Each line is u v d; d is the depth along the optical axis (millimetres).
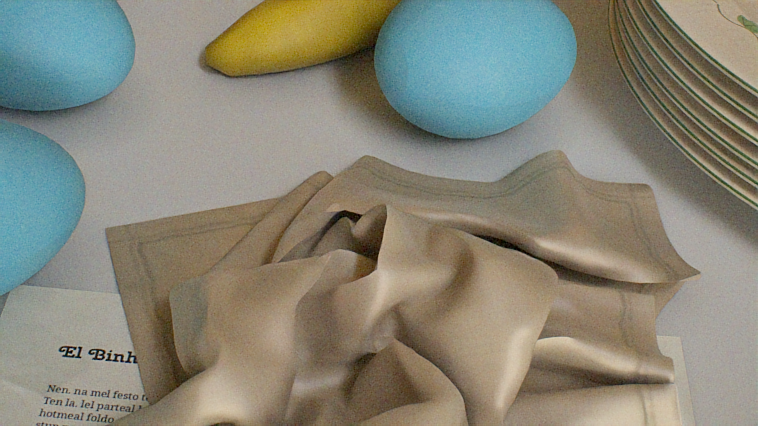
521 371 336
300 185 417
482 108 421
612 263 387
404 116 437
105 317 373
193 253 397
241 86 471
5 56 414
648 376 347
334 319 345
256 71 469
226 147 442
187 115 455
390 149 447
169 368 358
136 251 396
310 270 346
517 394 350
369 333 353
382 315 356
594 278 400
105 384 353
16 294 378
